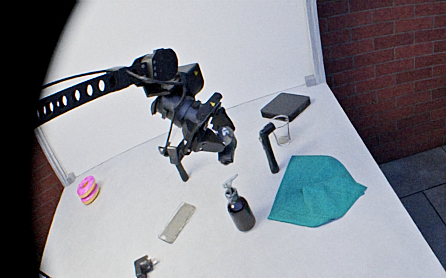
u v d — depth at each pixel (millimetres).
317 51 1225
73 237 723
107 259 684
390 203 854
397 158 2172
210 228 788
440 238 1738
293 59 1229
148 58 431
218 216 818
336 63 1576
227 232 781
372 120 1899
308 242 767
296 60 1237
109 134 969
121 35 783
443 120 2129
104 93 323
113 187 901
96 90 304
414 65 1776
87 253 687
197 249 738
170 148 555
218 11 953
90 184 818
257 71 1186
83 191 792
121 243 730
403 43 1658
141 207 835
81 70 743
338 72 1613
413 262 732
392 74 1756
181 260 711
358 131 1906
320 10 1359
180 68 540
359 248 758
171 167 969
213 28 984
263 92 1256
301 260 731
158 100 480
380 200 862
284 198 865
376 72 1707
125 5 725
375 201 859
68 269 631
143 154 1032
